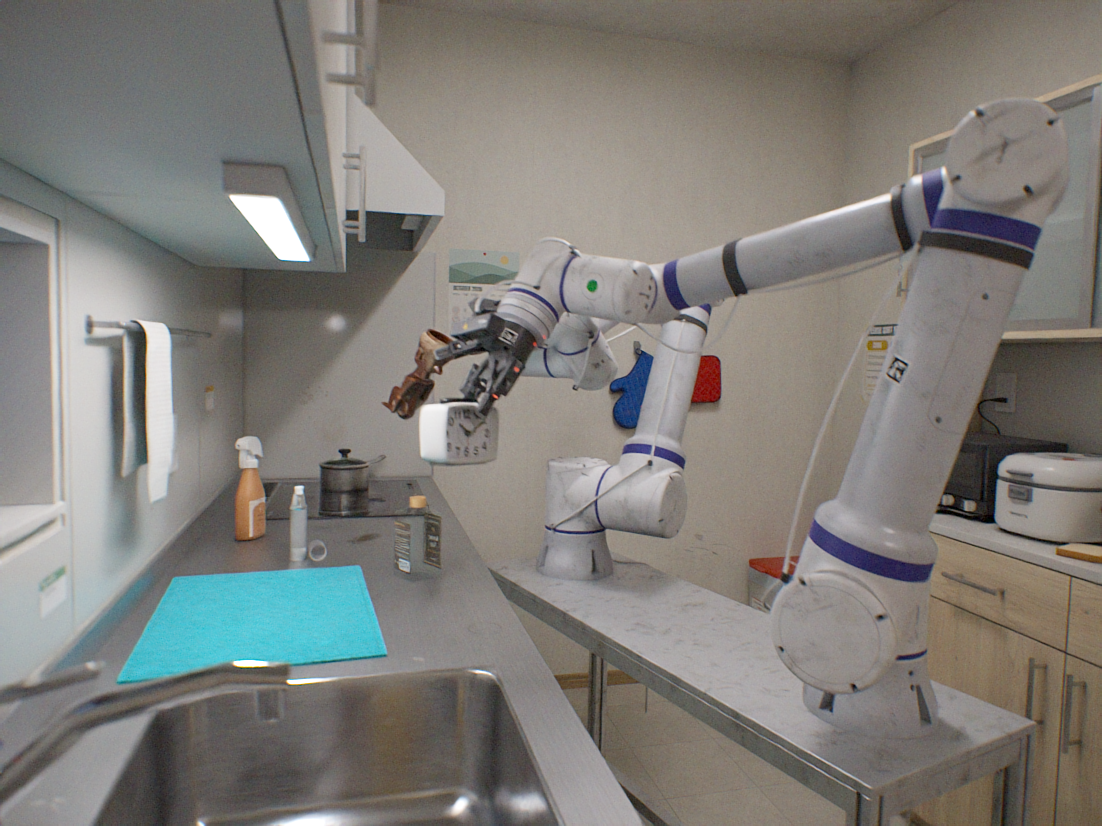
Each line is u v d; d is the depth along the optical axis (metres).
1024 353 2.281
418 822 1.046
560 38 2.825
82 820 0.727
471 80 2.756
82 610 1.089
